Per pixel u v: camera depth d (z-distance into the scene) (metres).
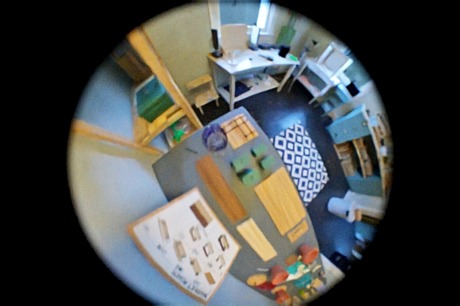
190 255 0.208
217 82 1.165
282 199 0.387
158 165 0.421
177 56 0.557
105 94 0.175
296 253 0.350
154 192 0.365
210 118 1.366
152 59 0.107
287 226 0.368
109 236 0.082
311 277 0.289
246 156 0.315
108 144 0.195
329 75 0.697
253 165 0.421
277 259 0.350
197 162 0.411
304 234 0.369
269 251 0.352
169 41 0.361
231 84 0.831
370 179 0.610
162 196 0.403
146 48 0.074
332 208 1.038
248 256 0.360
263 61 0.677
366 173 0.705
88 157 0.102
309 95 1.470
